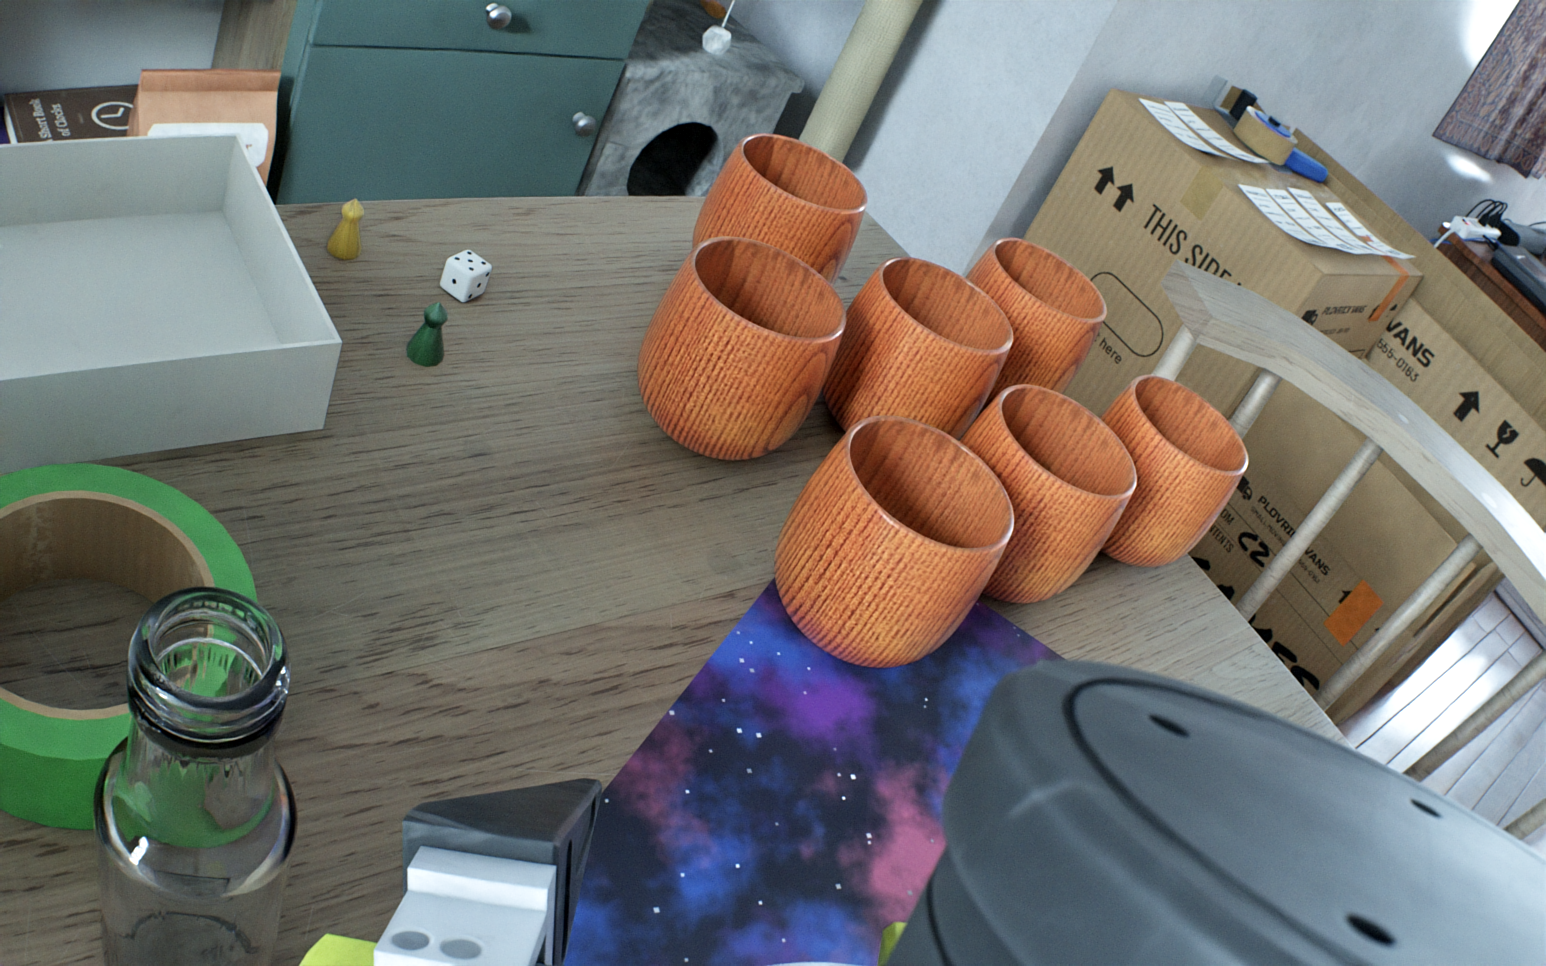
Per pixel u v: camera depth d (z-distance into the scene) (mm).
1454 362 1939
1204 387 1796
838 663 466
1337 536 1711
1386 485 1636
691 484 509
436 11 1531
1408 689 2118
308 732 354
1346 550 1702
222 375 401
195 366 391
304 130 1547
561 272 584
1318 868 59
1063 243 1955
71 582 353
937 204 2067
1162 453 542
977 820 64
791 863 390
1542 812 573
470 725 382
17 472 329
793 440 560
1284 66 2145
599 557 458
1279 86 2189
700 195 2107
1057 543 490
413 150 1679
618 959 341
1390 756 1935
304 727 355
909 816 424
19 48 1510
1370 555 1671
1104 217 1887
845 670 465
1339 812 72
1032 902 57
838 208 624
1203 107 2091
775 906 375
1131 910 51
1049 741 64
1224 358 1762
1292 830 64
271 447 430
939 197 2061
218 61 1704
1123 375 1905
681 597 460
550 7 1630
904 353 528
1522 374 1837
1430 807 83
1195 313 654
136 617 355
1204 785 67
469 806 207
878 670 472
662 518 488
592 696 410
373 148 1636
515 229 596
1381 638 694
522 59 1670
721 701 429
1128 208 1850
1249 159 1837
